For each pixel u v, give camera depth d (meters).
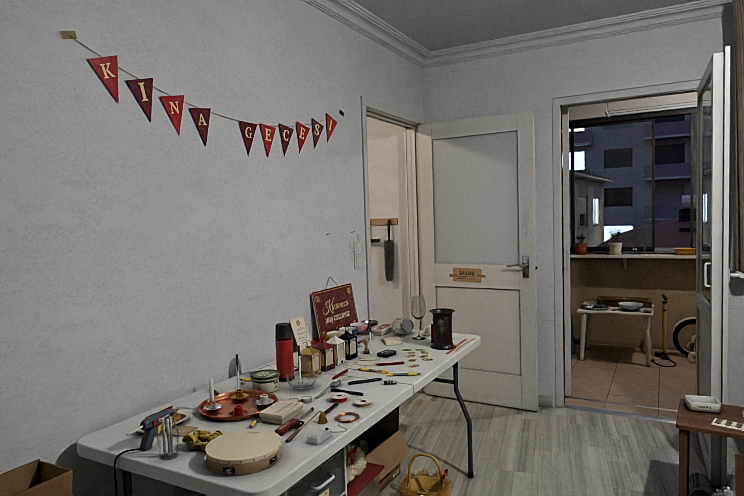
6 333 1.505
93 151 1.733
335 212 3.008
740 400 3.264
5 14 1.502
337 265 3.027
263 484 1.327
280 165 2.577
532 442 3.231
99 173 1.752
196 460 1.472
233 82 2.296
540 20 3.374
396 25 3.378
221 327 2.235
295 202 2.682
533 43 3.674
